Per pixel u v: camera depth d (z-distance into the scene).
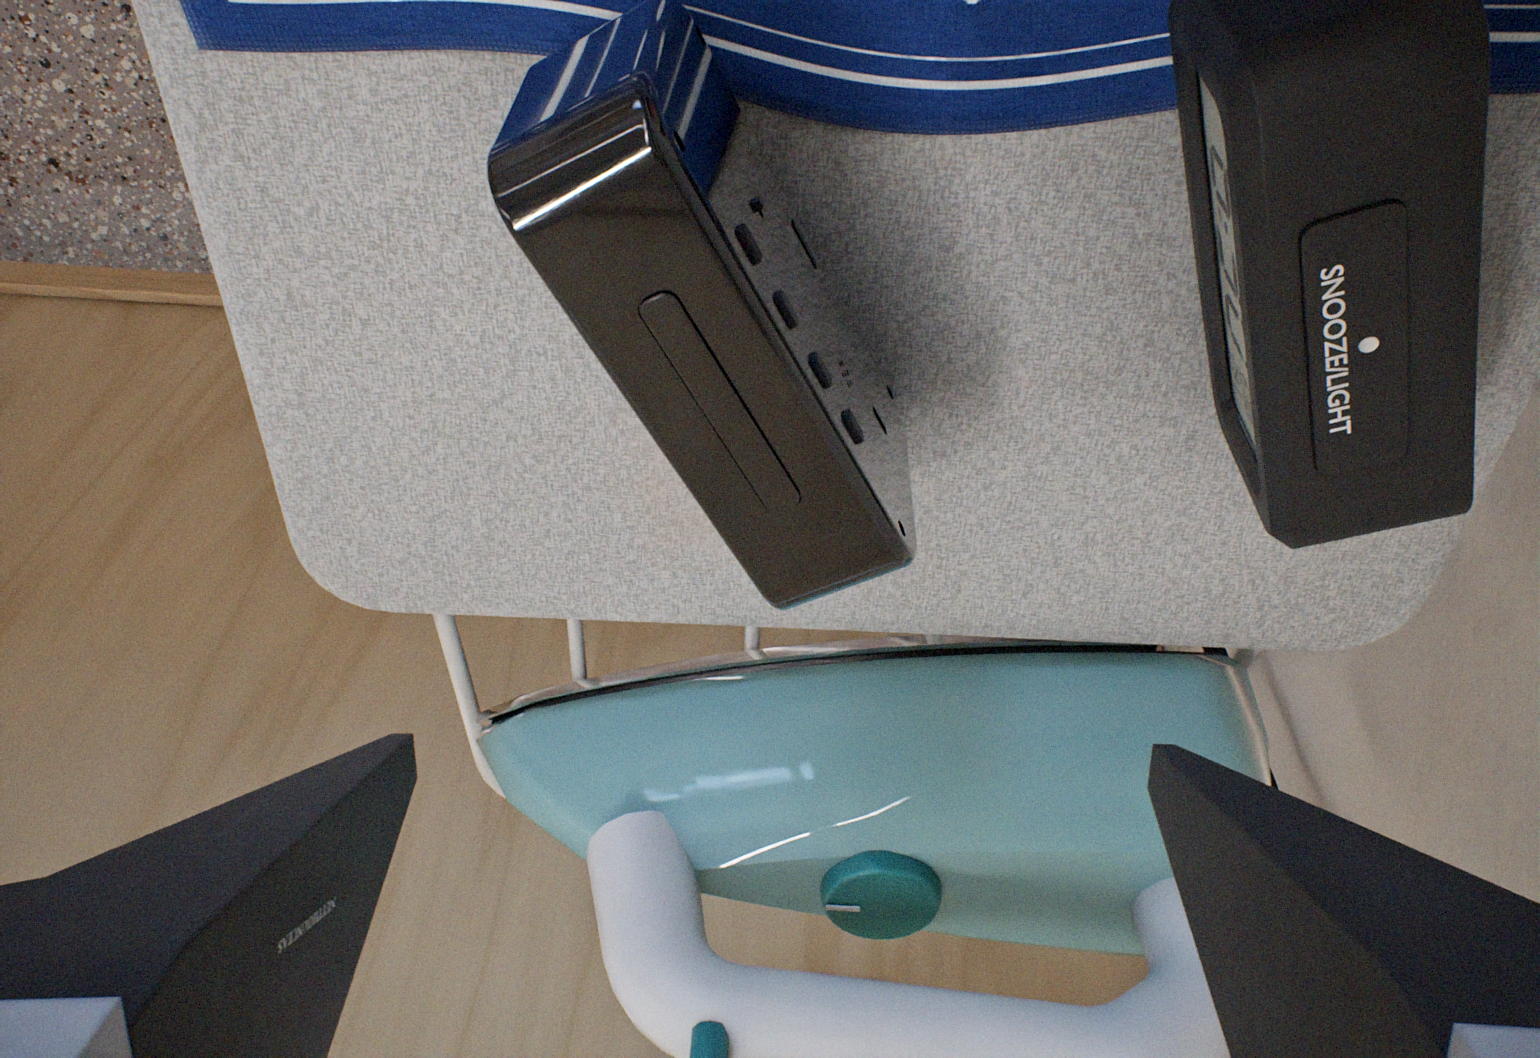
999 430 0.386
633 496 0.407
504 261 0.357
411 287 0.363
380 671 0.836
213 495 0.977
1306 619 0.430
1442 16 0.245
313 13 0.316
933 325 0.364
